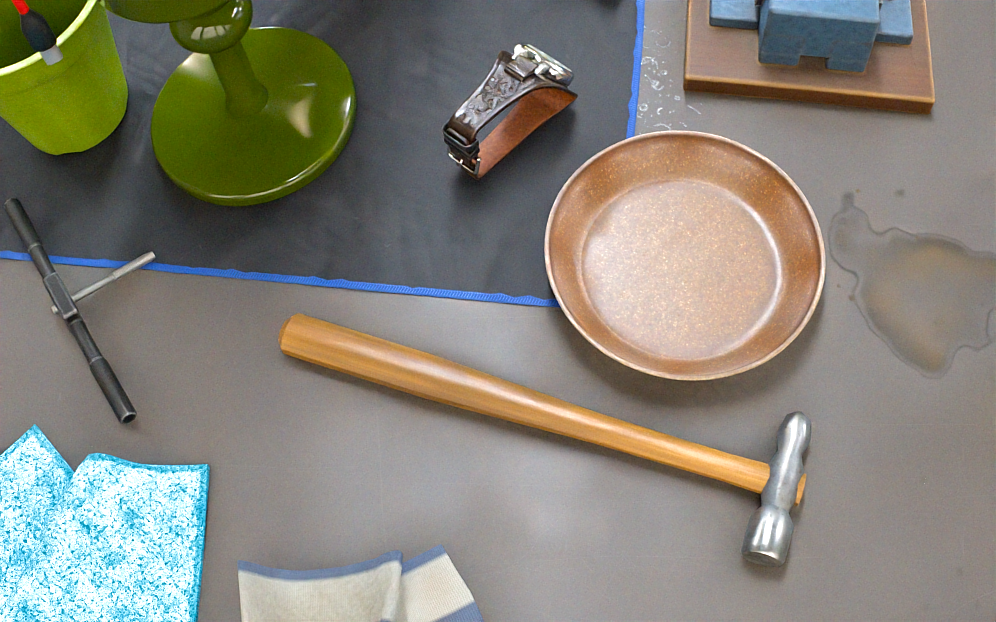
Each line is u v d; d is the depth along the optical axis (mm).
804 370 561
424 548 535
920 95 613
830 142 619
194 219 625
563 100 633
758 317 571
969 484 528
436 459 554
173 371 585
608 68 650
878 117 625
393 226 613
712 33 640
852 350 564
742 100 636
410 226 613
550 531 534
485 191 619
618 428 539
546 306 587
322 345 567
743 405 555
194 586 529
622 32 661
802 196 576
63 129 619
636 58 652
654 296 579
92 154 651
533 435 556
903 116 624
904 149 614
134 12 492
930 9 658
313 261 607
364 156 635
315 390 575
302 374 579
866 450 540
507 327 583
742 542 525
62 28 652
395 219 615
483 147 628
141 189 637
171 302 604
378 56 666
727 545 525
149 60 679
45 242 626
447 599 510
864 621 503
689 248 590
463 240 606
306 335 569
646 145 601
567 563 527
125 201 634
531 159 626
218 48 559
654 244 592
